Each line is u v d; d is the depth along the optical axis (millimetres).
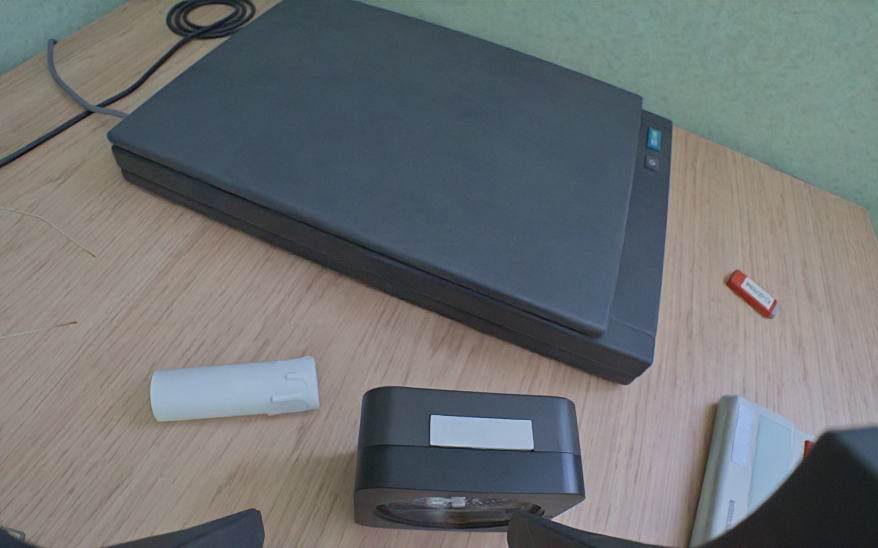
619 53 497
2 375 251
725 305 367
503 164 347
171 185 325
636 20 467
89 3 500
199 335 289
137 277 305
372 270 310
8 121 372
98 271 303
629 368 291
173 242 326
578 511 260
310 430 267
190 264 318
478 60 427
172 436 251
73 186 341
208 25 479
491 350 315
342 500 247
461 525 240
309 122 345
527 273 292
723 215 431
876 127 443
